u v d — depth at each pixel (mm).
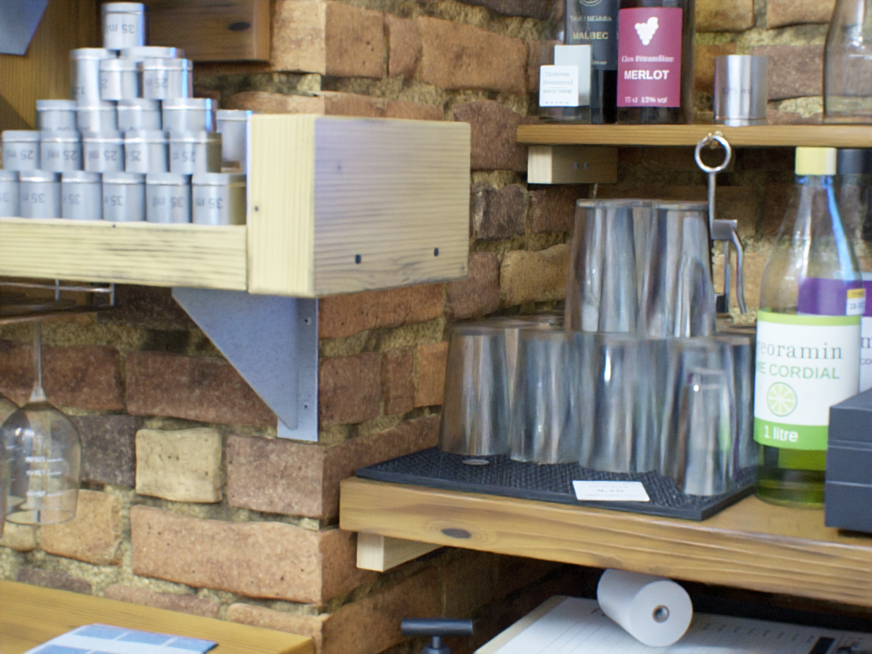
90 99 1320
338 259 1125
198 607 1474
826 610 1758
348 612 1447
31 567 1582
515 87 1669
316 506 1395
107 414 1519
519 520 1321
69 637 1373
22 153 1230
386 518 1384
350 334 1422
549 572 1843
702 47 1774
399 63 1465
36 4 1364
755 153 1753
